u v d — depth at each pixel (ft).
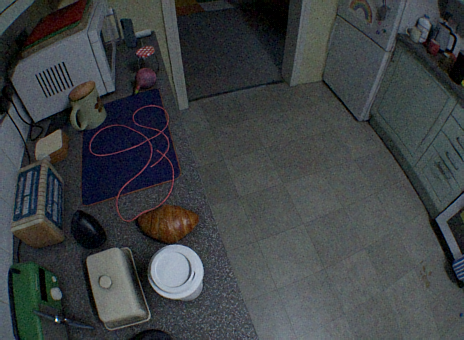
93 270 1.520
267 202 5.397
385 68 5.059
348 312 4.075
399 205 5.252
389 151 6.133
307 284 4.444
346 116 6.809
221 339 1.477
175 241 1.804
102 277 1.446
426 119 4.395
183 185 2.116
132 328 1.497
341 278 4.458
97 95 2.333
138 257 1.787
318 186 5.583
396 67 4.753
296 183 5.634
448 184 4.150
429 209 5.049
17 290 1.217
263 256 4.778
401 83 4.795
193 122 6.661
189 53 8.615
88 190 2.086
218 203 5.401
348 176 5.714
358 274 4.471
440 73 3.489
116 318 1.367
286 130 6.480
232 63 8.168
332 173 5.764
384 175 5.717
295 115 6.782
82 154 2.309
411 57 4.159
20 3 0.931
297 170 5.818
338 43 6.114
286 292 4.383
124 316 1.379
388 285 4.272
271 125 6.573
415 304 3.946
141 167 2.208
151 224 1.781
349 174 5.744
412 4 3.532
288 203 5.375
